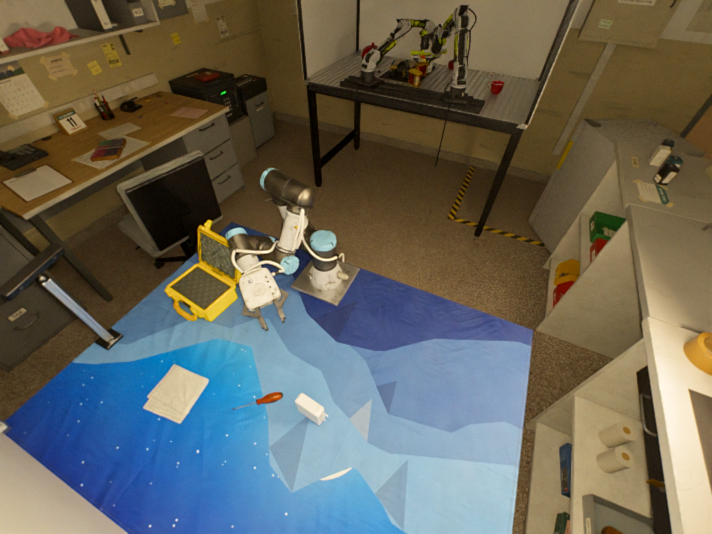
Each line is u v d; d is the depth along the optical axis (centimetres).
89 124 212.7
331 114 359.2
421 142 334.8
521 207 279.7
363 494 77.7
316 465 81.7
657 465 73.2
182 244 205.1
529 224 264.1
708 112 433.0
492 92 214.5
